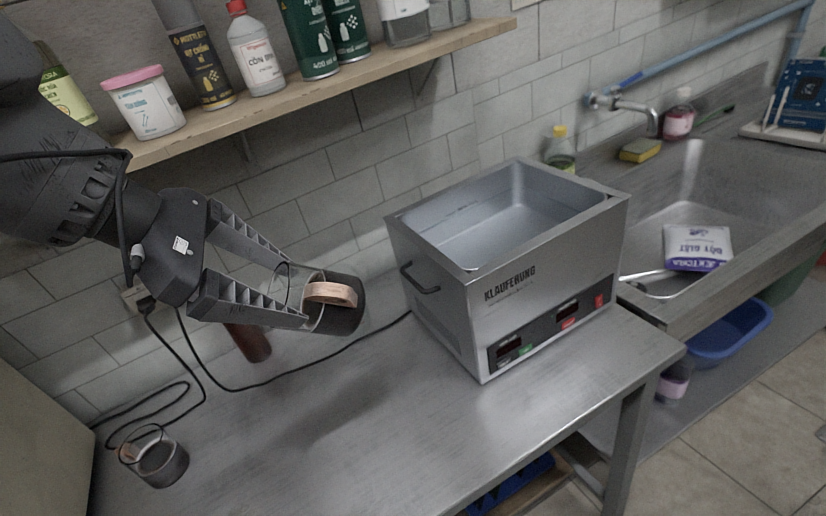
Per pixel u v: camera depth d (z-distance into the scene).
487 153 1.101
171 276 0.346
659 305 0.840
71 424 0.825
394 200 1.040
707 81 1.367
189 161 0.795
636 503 1.323
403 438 0.741
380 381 0.853
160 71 0.597
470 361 0.768
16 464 0.652
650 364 0.743
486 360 0.743
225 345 1.018
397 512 0.645
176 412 0.913
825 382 1.483
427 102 0.960
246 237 0.469
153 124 0.608
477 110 1.025
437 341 0.902
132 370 0.939
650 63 1.213
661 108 1.328
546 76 1.070
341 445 0.758
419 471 0.688
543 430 0.694
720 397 1.345
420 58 0.677
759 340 1.468
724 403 1.503
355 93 0.876
